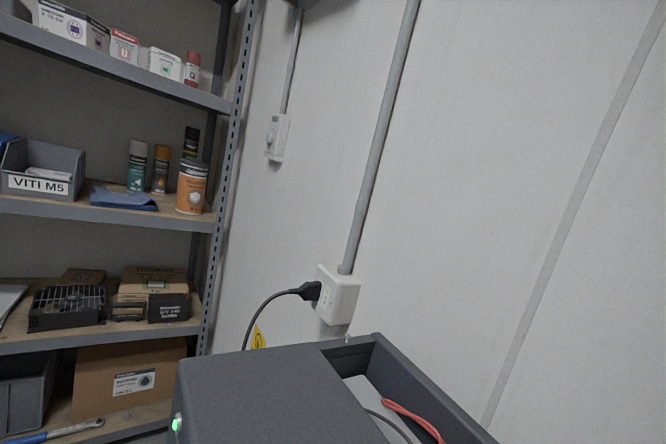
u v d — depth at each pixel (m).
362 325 0.545
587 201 0.290
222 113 1.337
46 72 1.126
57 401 1.274
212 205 1.558
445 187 0.421
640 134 0.266
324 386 0.302
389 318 0.492
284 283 0.813
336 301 0.530
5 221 1.186
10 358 1.278
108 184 1.260
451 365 0.395
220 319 1.299
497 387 0.345
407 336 0.459
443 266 0.416
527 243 0.330
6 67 1.076
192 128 1.312
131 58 0.960
